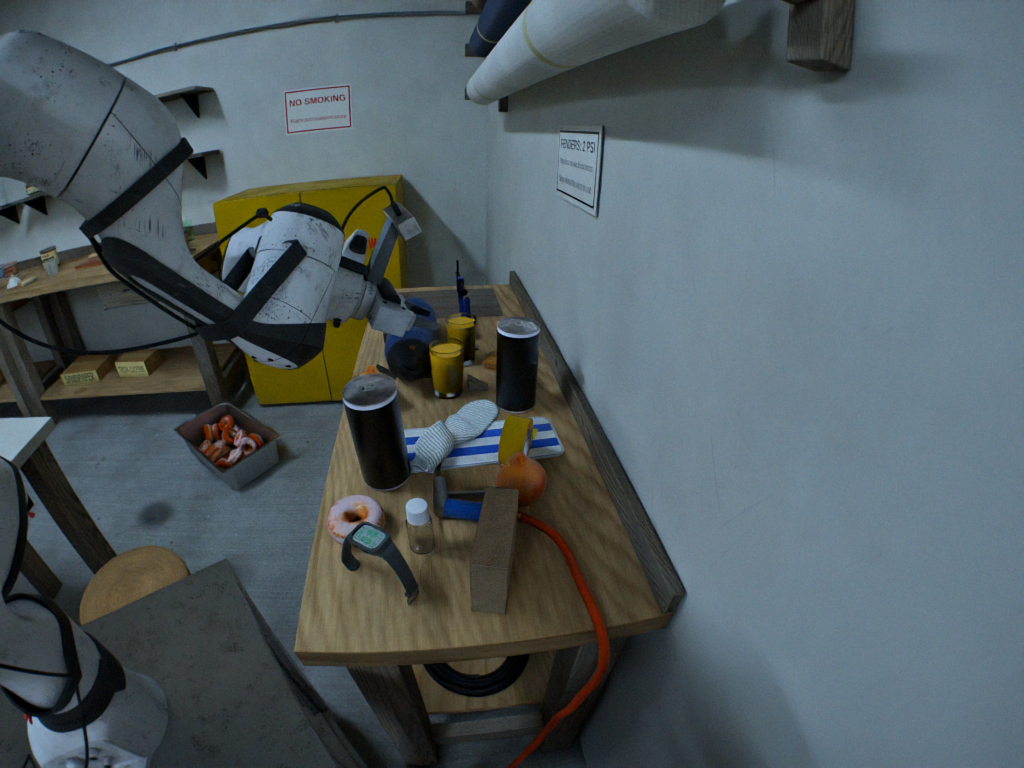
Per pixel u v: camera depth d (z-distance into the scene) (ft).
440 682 3.050
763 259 1.186
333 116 6.609
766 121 1.060
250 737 1.313
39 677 0.795
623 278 2.250
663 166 1.706
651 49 1.614
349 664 1.640
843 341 0.911
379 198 6.062
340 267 1.806
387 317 1.890
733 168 1.259
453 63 6.452
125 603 2.526
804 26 0.716
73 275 5.506
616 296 2.363
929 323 0.662
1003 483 0.492
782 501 1.148
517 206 4.944
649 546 1.900
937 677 0.552
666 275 1.800
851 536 0.875
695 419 1.645
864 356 0.847
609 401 2.565
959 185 0.539
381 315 1.873
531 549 2.090
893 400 0.767
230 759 1.215
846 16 0.647
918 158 0.618
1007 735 0.352
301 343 1.413
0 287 5.491
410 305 2.215
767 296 1.188
